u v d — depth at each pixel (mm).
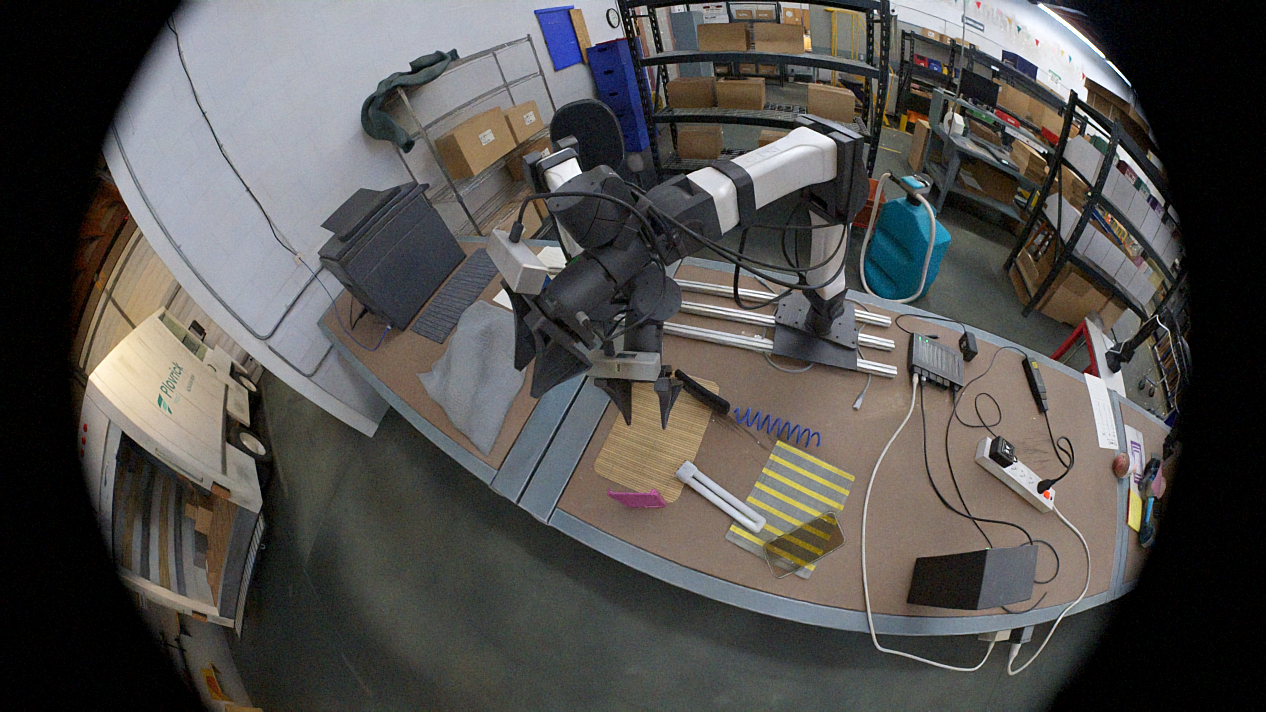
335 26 701
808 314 631
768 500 495
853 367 575
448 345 862
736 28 1588
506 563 1259
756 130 3549
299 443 2015
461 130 1635
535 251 1098
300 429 2125
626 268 325
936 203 2033
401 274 950
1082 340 758
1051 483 208
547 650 972
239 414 1814
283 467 1876
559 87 2652
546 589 1162
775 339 659
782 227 336
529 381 766
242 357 2775
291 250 1129
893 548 371
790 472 514
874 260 1615
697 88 2174
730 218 314
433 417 761
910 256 1317
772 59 1545
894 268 1459
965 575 196
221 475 944
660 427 627
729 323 743
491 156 1921
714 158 2696
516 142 2104
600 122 1613
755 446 564
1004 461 315
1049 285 897
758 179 296
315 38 642
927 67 2181
